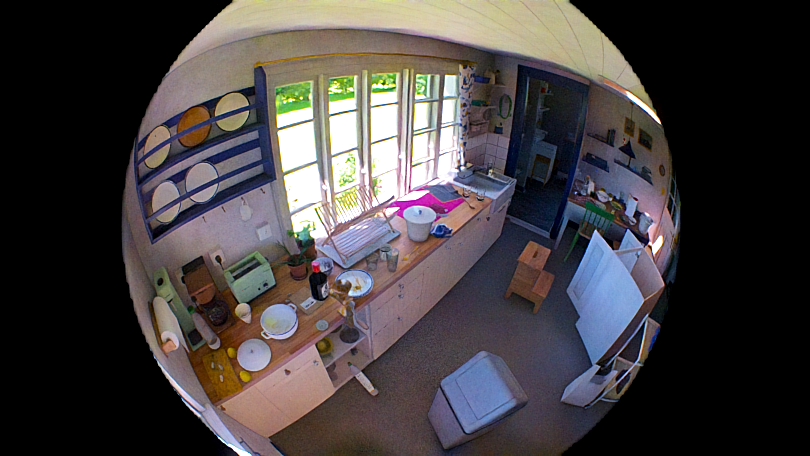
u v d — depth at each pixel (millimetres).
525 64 2604
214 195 1124
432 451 1312
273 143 1304
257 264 1372
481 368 1104
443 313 2385
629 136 2383
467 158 3197
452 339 2149
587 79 2141
